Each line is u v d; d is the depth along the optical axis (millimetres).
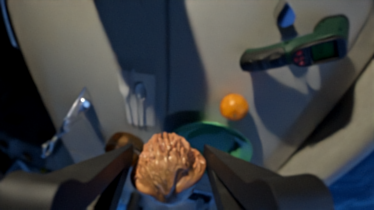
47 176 52
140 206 997
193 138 523
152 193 95
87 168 75
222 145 521
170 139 107
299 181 55
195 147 549
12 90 1922
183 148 101
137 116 499
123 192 907
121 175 99
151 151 99
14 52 1671
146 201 932
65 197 51
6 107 1873
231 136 487
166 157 95
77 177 66
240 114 375
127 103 471
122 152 100
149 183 94
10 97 1910
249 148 462
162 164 93
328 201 51
